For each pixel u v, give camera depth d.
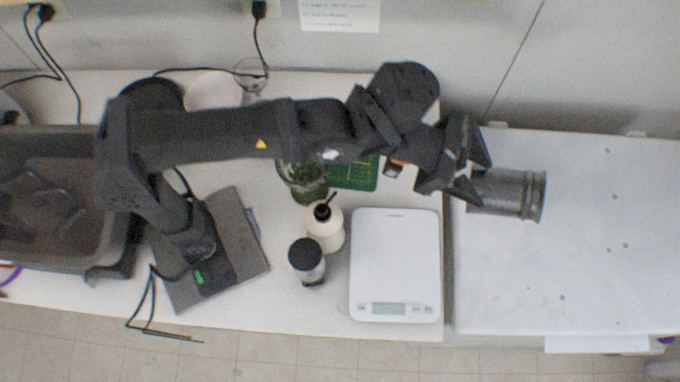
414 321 0.806
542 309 0.873
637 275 0.890
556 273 0.899
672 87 0.994
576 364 1.604
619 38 0.864
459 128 0.562
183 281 0.851
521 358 1.622
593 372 1.589
